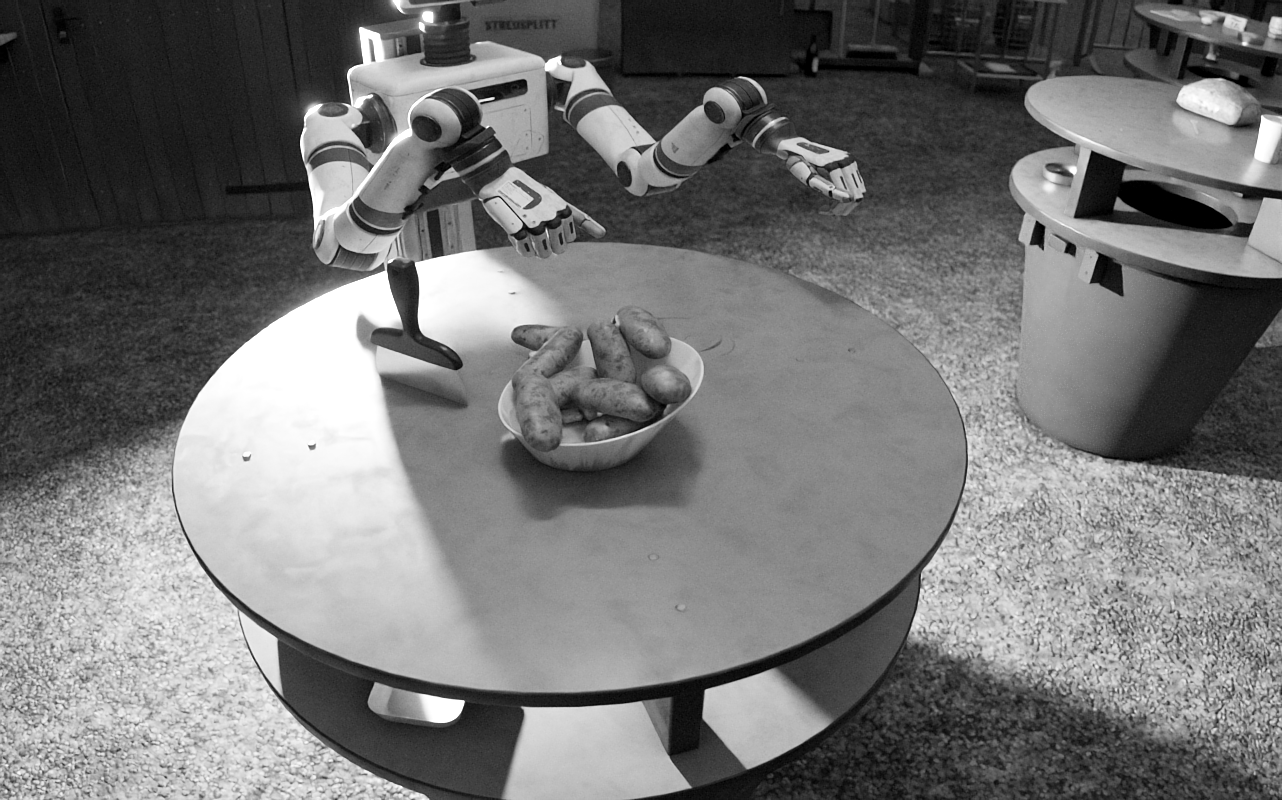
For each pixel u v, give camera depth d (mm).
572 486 958
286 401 1071
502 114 1581
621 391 909
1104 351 2265
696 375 957
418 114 1010
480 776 916
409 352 1052
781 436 1033
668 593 838
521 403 900
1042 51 6579
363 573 848
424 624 800
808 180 1174
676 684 756
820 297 1295
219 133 3482
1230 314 2061
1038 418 2599
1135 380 2277
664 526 912
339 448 1001
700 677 760
